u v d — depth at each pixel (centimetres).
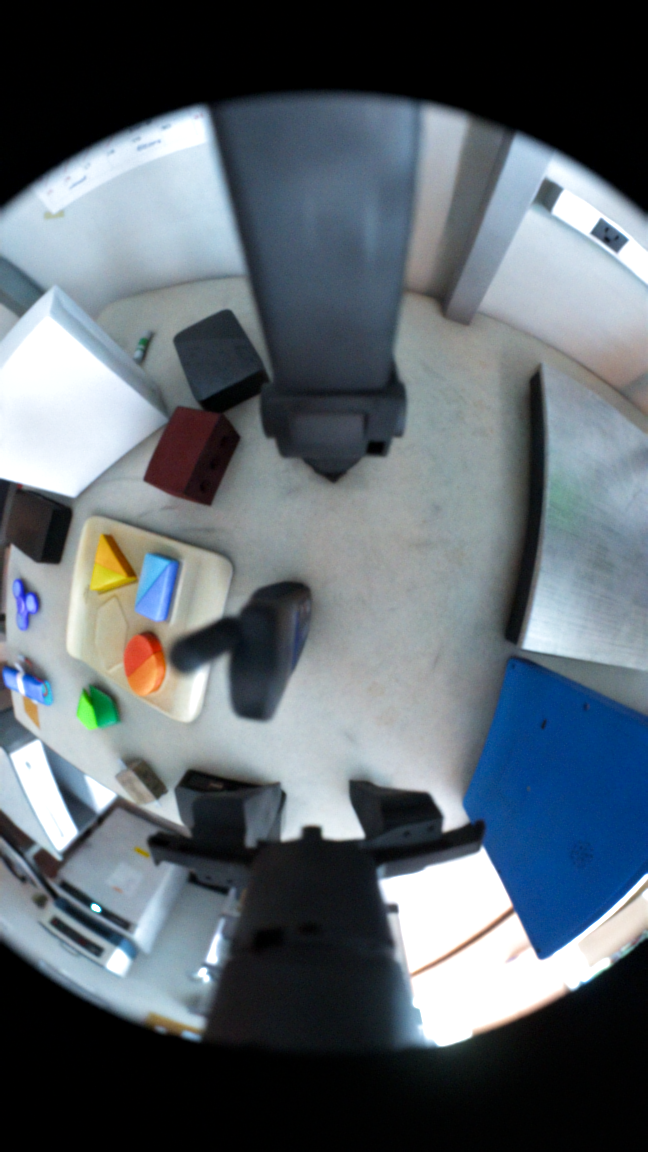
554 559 20.7
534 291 17.8
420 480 25.7
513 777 18.8
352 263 5.4
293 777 26.7
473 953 89.1
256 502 26.5
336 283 6.2
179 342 23.3
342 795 26.5
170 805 27.7
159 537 25.5
